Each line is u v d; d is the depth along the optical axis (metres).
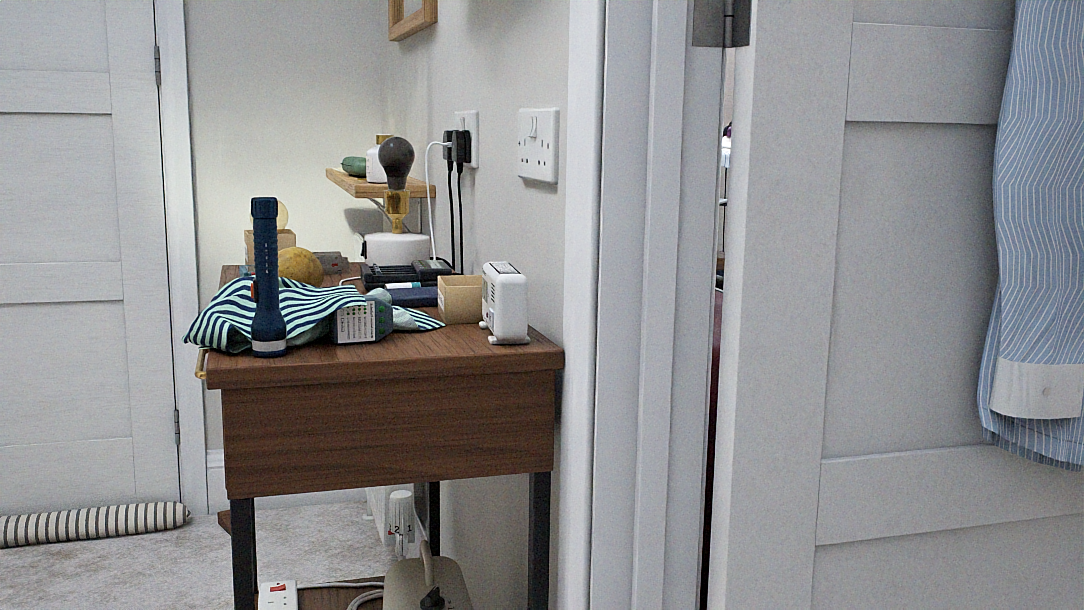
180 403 2.466
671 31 0.934
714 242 1.007
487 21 1.383
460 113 1.536
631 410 1.007
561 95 1.073
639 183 0.965
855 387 1.035
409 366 0.983
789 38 0.930
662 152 0.953
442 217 1.758
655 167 0.954
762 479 1.011
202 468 2.503
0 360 2.347
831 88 0.953
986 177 1.036
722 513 1.022
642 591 1.036
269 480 0.974
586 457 1.009
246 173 2.423
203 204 2.407
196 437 2.484
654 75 0.937
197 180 2.393
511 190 1.291
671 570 1.056
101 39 2.286
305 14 2.397
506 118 1.302
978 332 1.069
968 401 1.082
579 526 1.031
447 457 1.025
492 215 1.397
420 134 1.947
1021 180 0.973
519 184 1.252
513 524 1.346
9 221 2.299
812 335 0.997
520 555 1.316
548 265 1.143
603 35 0.933
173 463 2.500
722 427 1.015
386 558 2.296
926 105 0.988
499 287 1.025
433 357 0.989
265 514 2.540
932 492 1.080
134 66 2.309
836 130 0.963
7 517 2.337
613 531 1.027
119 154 2.333
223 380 0.932
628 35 0.934
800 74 0.941
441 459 1.023
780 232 0.965
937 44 0.979
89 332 2.394
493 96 1.365
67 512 2.373
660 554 1.035
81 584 2.142
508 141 1.296
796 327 0.990
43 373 2.380
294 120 2.434
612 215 0.963
